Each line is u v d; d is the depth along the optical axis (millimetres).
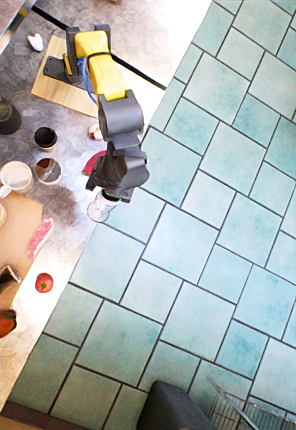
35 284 931
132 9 1141
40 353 1765
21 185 976
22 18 567
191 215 2093
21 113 1004
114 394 1851
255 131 2285
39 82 1017
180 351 1982
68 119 1042
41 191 998
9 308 942
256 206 2227
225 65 2274
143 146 2044
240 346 2095
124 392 1868
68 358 1802
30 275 966
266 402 2111
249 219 2203
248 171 2237
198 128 2163
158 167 2058
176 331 1988
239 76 2293
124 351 1890
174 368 1962
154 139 2069
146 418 1767
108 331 1877
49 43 1038
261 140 2291
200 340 2025
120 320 1902
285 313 2210
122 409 1856
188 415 1549
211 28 2268
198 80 2199
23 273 959
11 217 964
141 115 550
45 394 1753
